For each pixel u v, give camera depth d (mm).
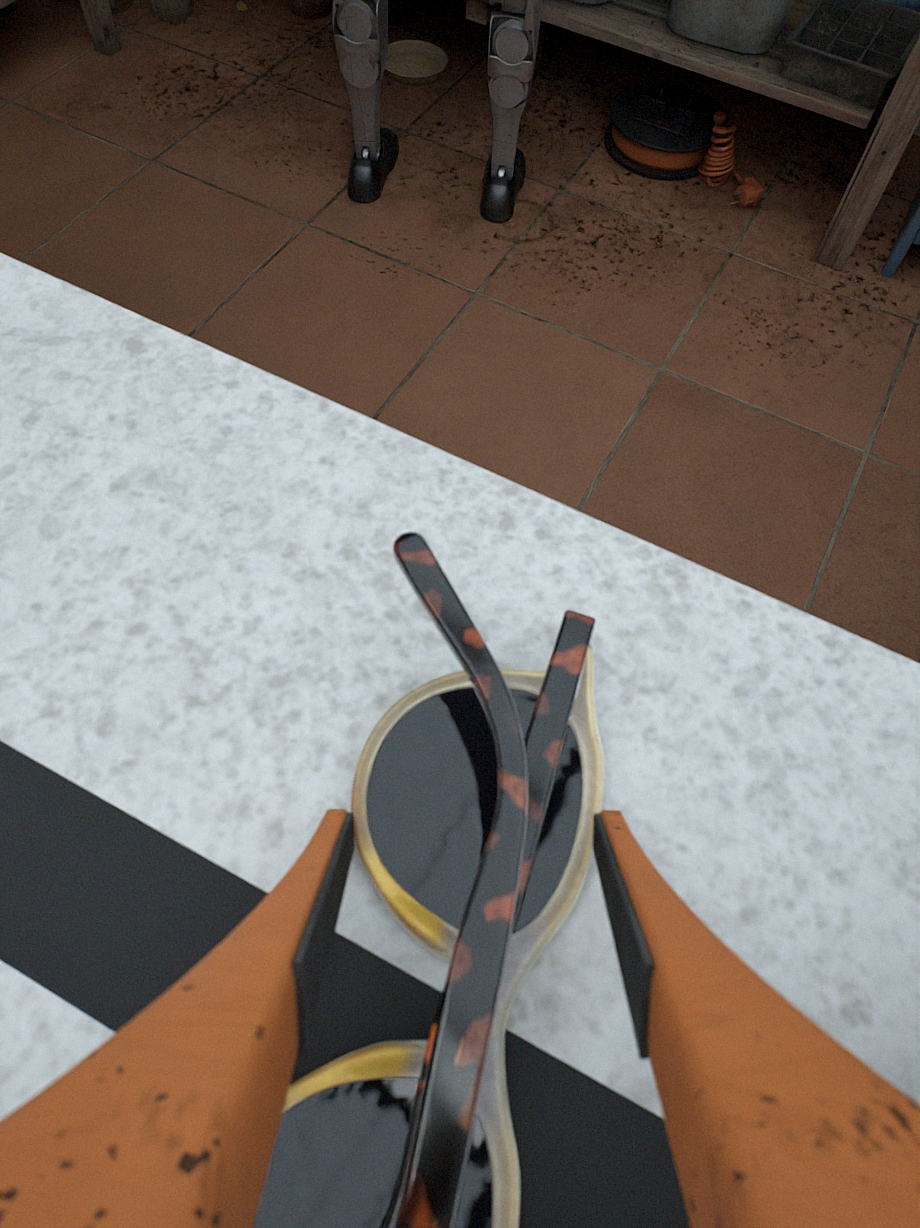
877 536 1178
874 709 173
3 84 1600
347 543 186
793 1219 67
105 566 180
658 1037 98
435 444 1215
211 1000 93
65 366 207
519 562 186
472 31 1796
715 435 1255
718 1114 78
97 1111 77
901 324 1404
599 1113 134
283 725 164
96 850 150
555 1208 127
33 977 139
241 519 188
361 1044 137
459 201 1501
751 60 1320
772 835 158
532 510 193
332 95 1645
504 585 183
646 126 1540
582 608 181
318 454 198
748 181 1523
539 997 142
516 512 193
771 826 159
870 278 1459
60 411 200
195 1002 93
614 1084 136
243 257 1394
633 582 185
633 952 108
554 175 1556
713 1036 88
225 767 159
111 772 157
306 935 107
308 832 154
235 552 183
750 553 1150
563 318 1364
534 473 1199
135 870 149
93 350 211
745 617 182
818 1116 77
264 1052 88
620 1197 129
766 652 178
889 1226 66
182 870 149
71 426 198
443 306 1362
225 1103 79
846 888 154
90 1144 73
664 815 159
